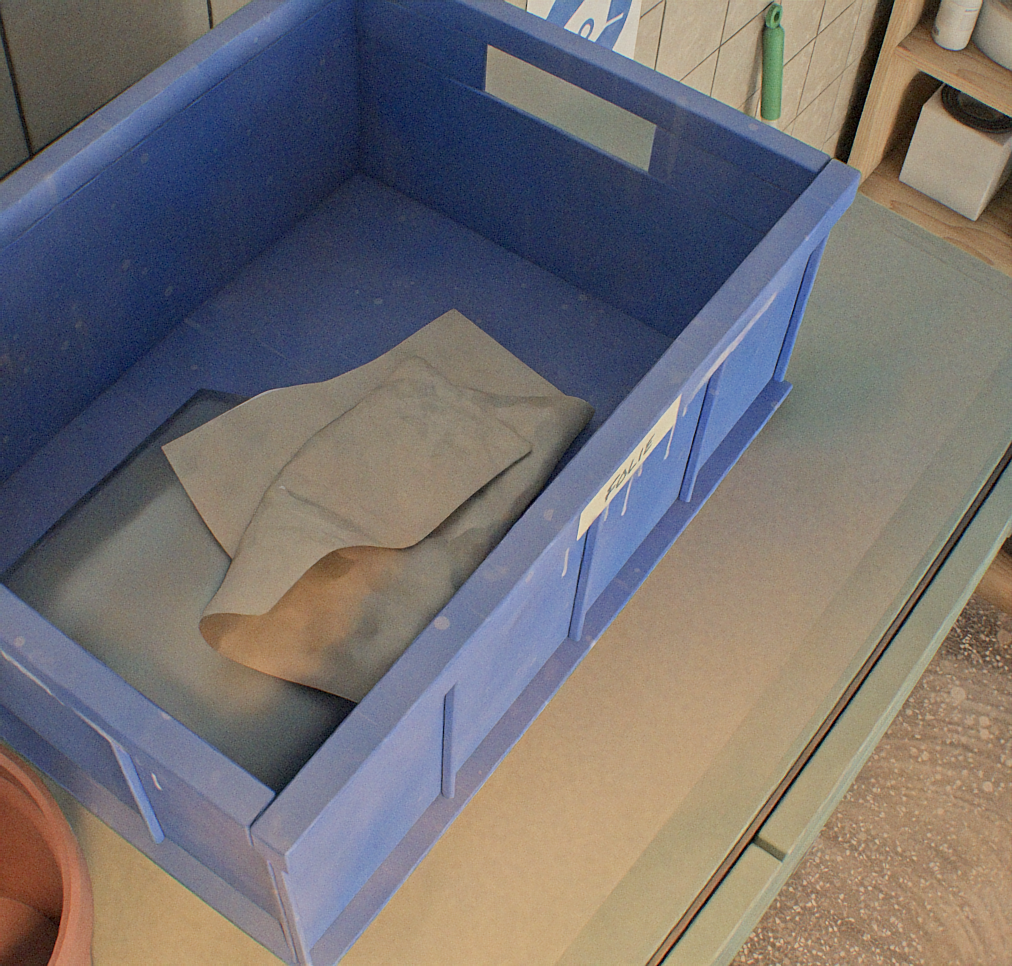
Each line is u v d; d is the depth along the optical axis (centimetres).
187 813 53.9
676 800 63.8
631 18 138.9
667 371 56.2
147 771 53.1
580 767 64.6
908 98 231.7
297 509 63.6
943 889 246.6
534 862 61.8
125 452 71.6
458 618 49.3
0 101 76.7
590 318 78.4
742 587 70.6
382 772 52.6
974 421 77.7
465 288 79.2
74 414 72.3
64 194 62.6
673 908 60.8
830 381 78.7
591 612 67.7
